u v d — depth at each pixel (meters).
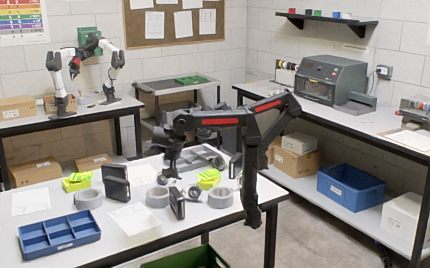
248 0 4.309
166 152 1.506
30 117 3.044
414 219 2.588
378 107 3.077
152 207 1.738
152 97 4.064
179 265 2.268
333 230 3.109
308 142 3.458
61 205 1.755
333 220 3.236
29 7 3.264
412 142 2.420
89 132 3.824
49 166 3.310
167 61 4.038
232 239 3.007
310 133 3.903
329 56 3.337
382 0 3.025
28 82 3.421
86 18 3.520
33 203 1.769
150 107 4.084
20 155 3.555
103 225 1.614
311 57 3.298
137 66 3.888
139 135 3.451
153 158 2.204
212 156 2.216
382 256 2.739
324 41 3.554
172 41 3.992
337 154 3.667
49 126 3.041
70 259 1.420
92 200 1.705
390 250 2.881
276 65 3.797
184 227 1.599
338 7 3.366
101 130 3.881
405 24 2.910
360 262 2.762
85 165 3.470
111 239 1.528
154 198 1.719
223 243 2.962
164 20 3.887
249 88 3.606
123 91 3.886
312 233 3.074
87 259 1.420
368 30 3.170
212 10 4.126
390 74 3.056
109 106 3.295
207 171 1.955
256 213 1.554
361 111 2.901
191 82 3.827
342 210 3.026
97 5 3.537
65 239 1.522
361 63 3.069
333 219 3.249
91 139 3.854
